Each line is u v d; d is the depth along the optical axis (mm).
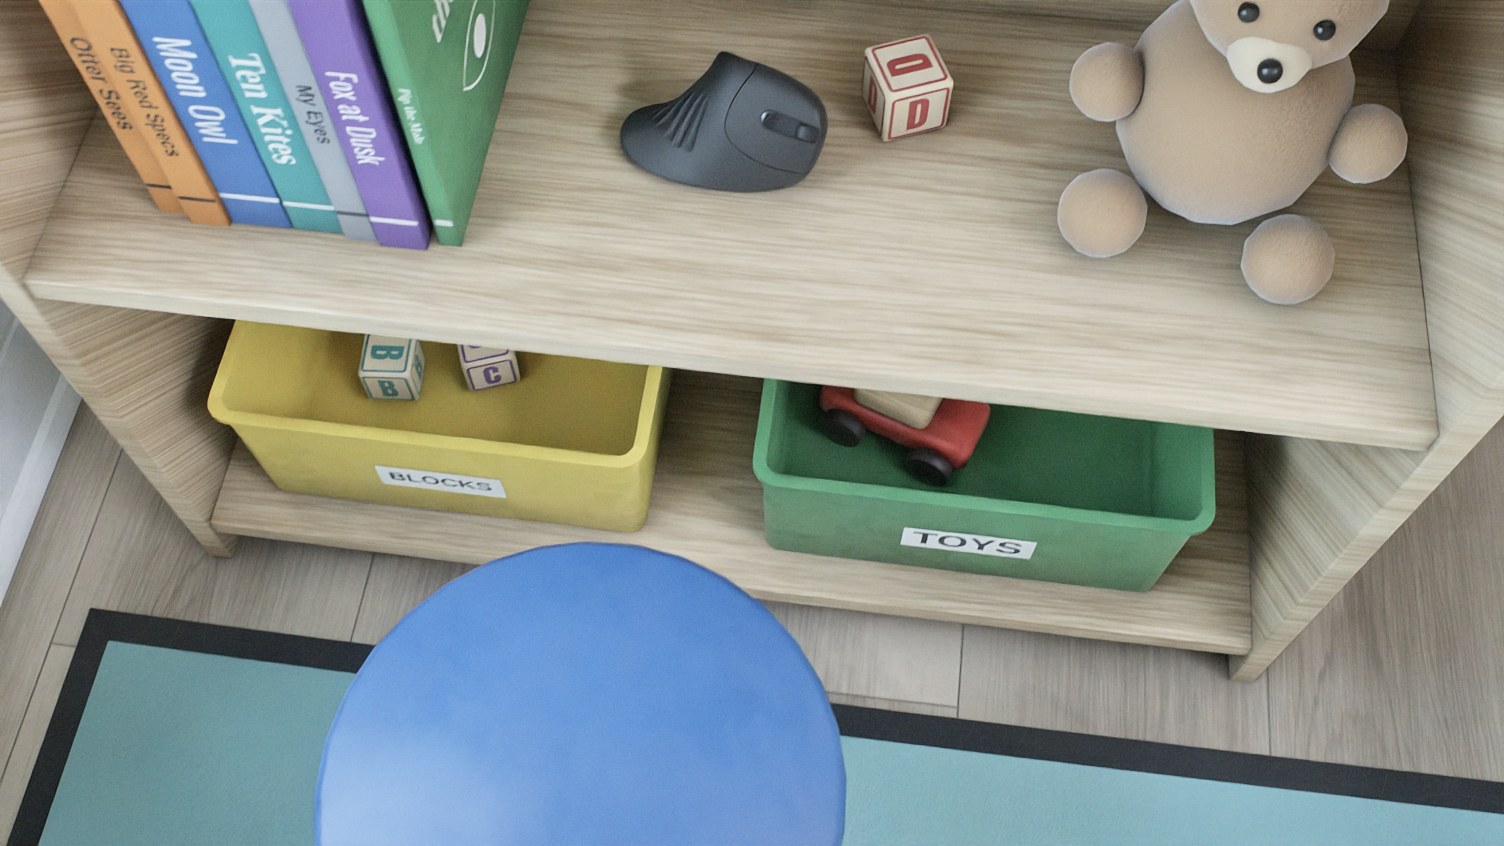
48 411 1167
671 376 1120
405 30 663
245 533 1083
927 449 1058
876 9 884
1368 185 819
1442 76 788
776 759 761
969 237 802
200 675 1074
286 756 1044
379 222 780
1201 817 1020
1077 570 1016
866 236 802
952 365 763
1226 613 1035
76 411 1187
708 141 796
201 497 1055
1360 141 708
